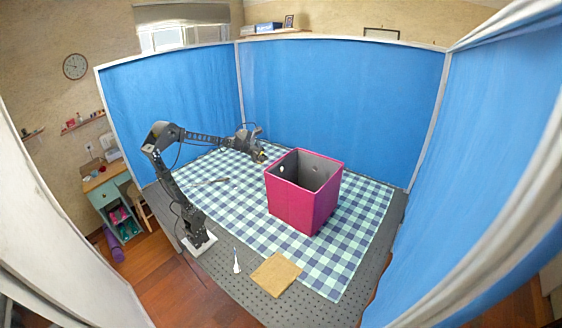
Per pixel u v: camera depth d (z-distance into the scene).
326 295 0.686
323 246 0.880
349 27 1.716
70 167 1.314
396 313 0.254
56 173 1.196
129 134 1.059
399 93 0.950
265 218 1.031
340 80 1.124
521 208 0.054
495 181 0.142
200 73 1.318
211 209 1.082
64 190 1.294
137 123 1.078
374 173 1.276
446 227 0.254
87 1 0.904
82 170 1.293
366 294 0.675
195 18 1.824
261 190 1.207
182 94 1.270
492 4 0.821
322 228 0.968
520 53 0.107
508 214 0.065
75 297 0.451
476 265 0.077
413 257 0.366
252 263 0.813
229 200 1.145
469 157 0.237
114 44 1.304
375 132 1.151
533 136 0.081
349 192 1.186
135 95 1.005
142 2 1.314
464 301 0.087
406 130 1.021
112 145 1.648
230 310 1.241
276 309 0.646
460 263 0.098
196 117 1.423
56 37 0.835
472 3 0.932
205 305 1.256
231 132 1.776
